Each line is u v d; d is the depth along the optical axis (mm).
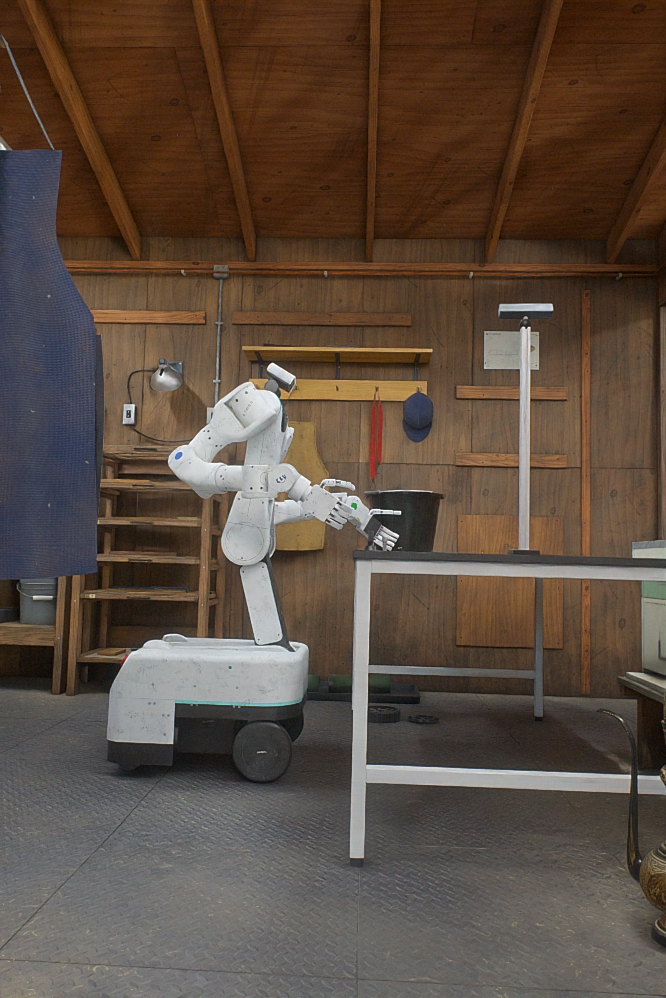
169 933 1363
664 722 1424
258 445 2565
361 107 3400
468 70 3196
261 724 2307
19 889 1524
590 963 1301
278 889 1558
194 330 4261
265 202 4010
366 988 1205
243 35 3082
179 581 4150
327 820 1983
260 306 4253
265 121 3496
